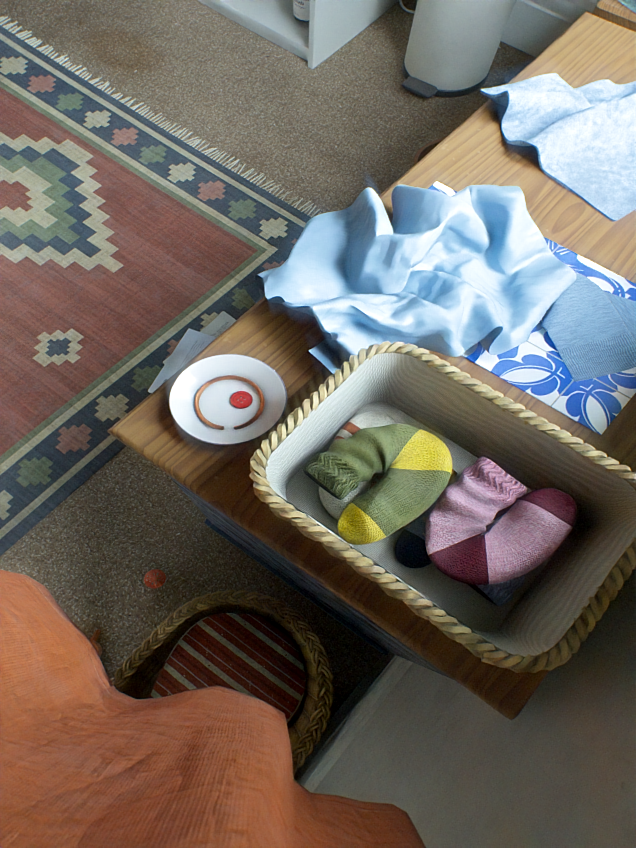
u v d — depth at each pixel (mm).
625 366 618
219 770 186
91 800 177
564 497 506
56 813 169
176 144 1709
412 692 914
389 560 537
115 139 1711
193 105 1775
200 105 1776
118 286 1524
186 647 1148
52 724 247
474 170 723
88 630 1215
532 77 783
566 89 759
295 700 1148
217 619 1177
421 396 552
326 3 1694
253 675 1126
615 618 545
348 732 1016
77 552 1273
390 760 768
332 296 647
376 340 608
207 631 1162
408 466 519
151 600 1240
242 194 1647
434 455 517
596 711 460
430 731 724
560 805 420
